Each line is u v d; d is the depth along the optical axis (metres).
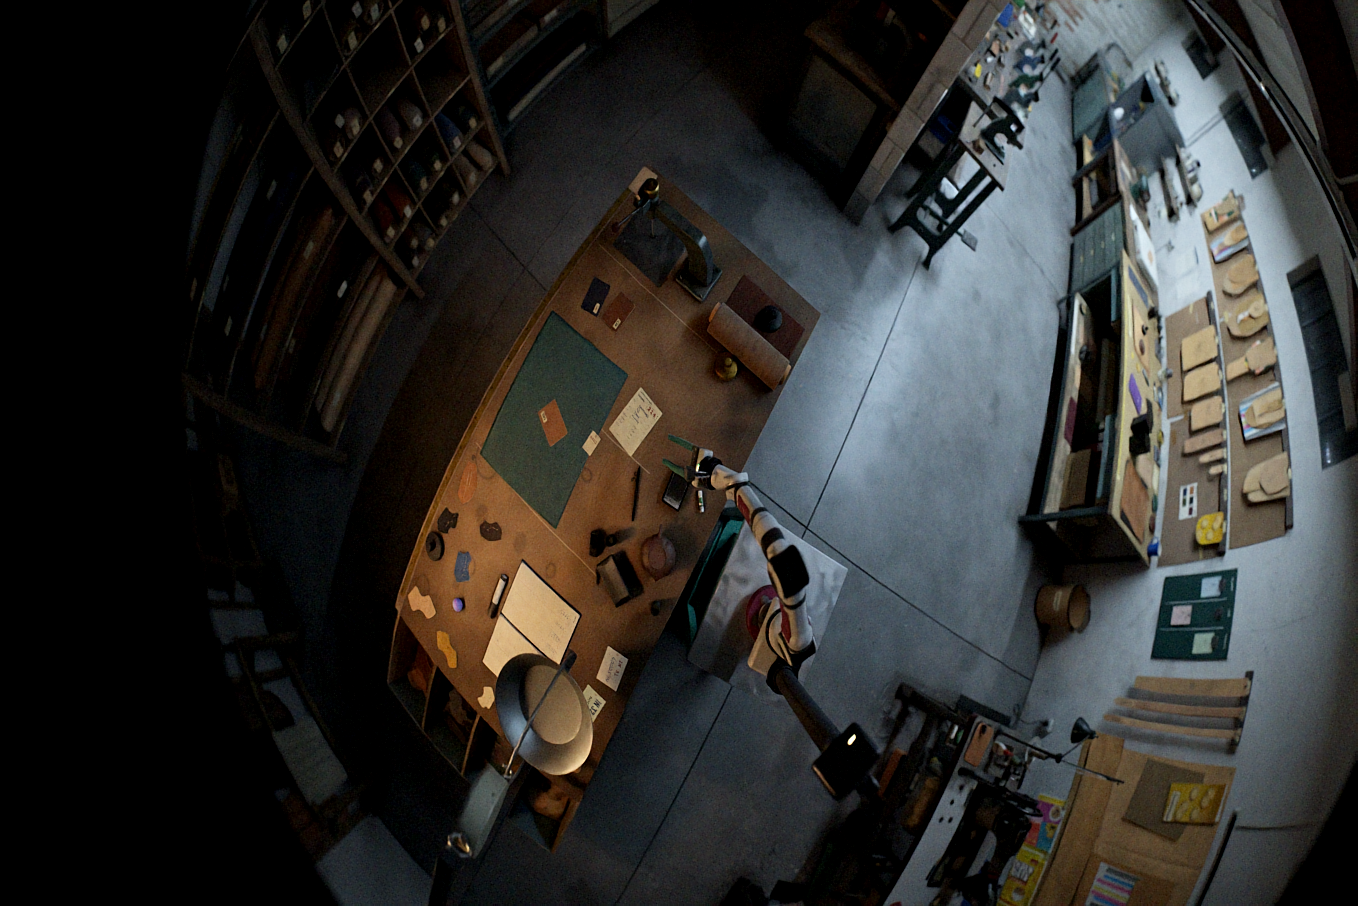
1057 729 1.916
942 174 2.211
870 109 2.074
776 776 1.709
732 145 2.506
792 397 2.250
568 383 1.089
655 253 1.278
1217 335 1.920
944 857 1.155
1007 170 2.057
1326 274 0.828
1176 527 1.814
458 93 1.430
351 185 0.844
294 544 0.746
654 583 1.052
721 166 2.440
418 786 0.848
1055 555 2.691
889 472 2.348
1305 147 0.478
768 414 1.289
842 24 1.936
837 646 2.004
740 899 1.303
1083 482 2.321
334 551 0.974
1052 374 3.109
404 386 1.442
